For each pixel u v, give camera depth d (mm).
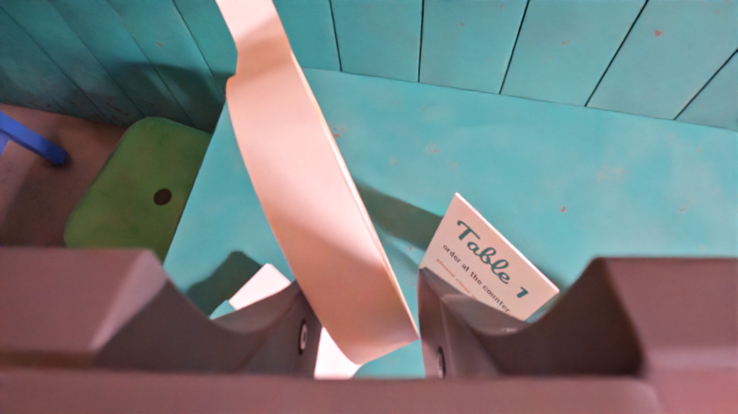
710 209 484
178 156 852
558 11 682
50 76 1238
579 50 738
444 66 848
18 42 1118
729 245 468
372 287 115
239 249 491
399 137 534
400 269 475
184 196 822
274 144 113
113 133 1418
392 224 494
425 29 778
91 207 818
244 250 490
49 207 1331
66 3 937
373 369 439
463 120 539
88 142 1410
